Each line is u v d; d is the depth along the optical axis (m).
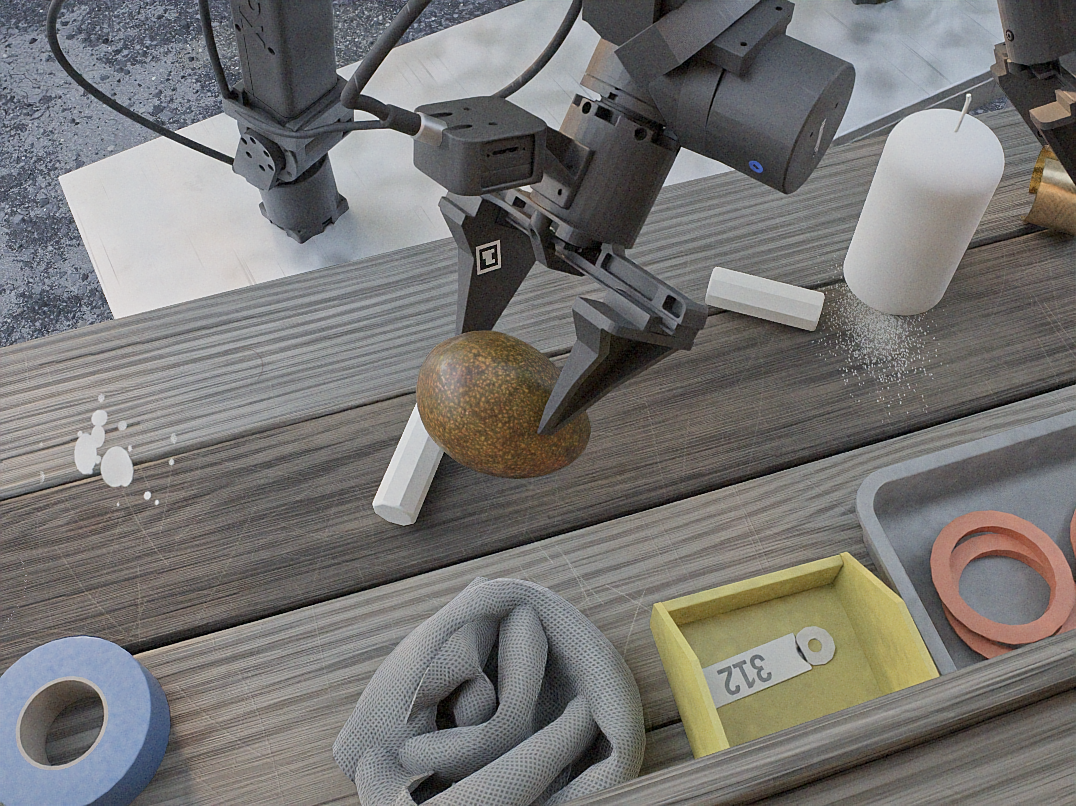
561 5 0.966
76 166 1.923
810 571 0.525
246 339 0.655
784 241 0.692
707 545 0.568
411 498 0.565
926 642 0.493
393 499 0.560
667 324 0.440
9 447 0.614
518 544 0.577
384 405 0.625
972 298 0.662
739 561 0.563
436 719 0.509
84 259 1.789
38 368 0.646
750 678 0.520
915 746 0.246
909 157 0.565
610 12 0.408
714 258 0.685
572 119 0.460
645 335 0.441
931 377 0.628
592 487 0.590
